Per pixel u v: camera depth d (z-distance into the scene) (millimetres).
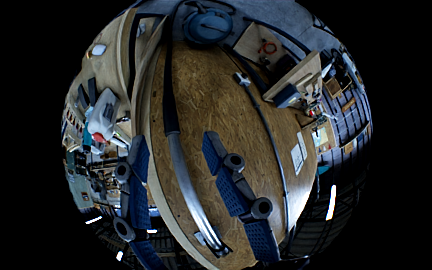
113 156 1580
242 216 50
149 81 313
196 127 336
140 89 247
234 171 64
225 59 669
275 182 401
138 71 198
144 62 220
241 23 474
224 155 73
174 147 204
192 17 217
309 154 835
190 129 324
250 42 633
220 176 67
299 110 1247
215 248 132
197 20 231
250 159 382
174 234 166
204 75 460
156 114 289
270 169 414
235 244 208
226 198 60
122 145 511
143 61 202
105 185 1854
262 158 414
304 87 501
